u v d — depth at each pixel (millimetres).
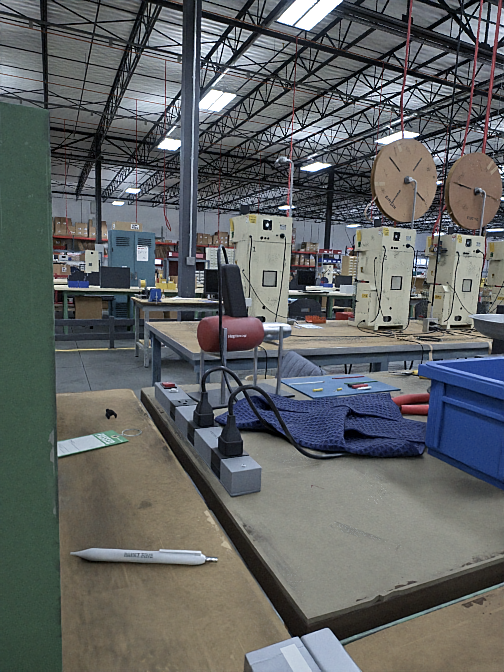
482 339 3078
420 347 2729
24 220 230
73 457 661
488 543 490
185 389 1054
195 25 5708
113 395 981
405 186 3347
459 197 3578
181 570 425
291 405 917
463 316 3677
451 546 481
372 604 399
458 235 3519
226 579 415
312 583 415
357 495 584
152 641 343
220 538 478
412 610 421
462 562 455
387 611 407
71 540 464
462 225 3640
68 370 4880
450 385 677
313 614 377
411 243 3343
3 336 235
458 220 3611
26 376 242
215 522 508
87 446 694
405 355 2741
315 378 1202
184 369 5164
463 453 660
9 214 227
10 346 237
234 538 517
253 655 210
